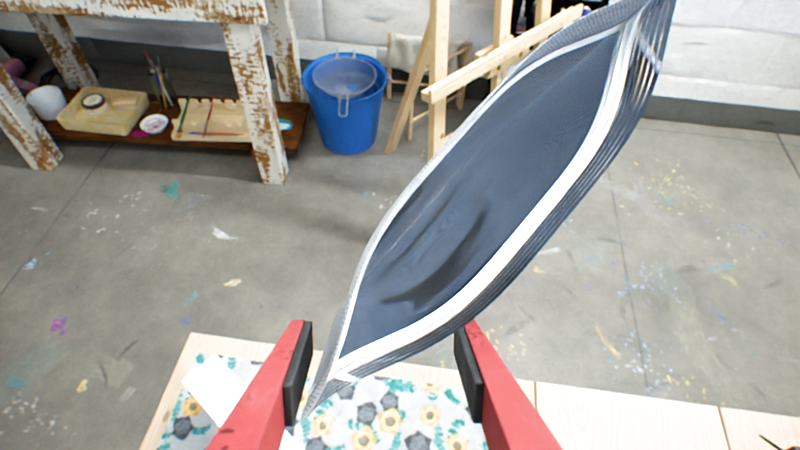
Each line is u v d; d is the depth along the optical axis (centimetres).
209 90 201.2
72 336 132.0
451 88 105.5
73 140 180.5
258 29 130.9
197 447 47.1
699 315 141.1
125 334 132.8
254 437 8.8
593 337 135.9
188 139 167.6
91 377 125.2
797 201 170.5
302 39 190.7
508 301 142.4
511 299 142.9
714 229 161.5
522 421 9.2
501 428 9.1
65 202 161.6
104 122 171.5
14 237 152.2
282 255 150.5
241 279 144.8
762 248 157.0
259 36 132.1
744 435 49.1
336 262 149.4
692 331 137.8
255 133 151.4
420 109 196.9
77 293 140.4
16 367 126.2
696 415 50.3
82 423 118.0
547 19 127.9
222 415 42.1
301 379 11.8
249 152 178.8
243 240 153.7
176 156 176.5
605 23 13.8
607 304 142.6
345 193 167.3
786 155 185.4
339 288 143.7
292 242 153.8
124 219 157.8
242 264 148.1
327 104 159.0
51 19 164.7
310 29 186.5
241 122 171.3
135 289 141.7
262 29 189.4
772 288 147.5
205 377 44.1
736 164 181.5
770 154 185.5
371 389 51.1
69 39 174.0
